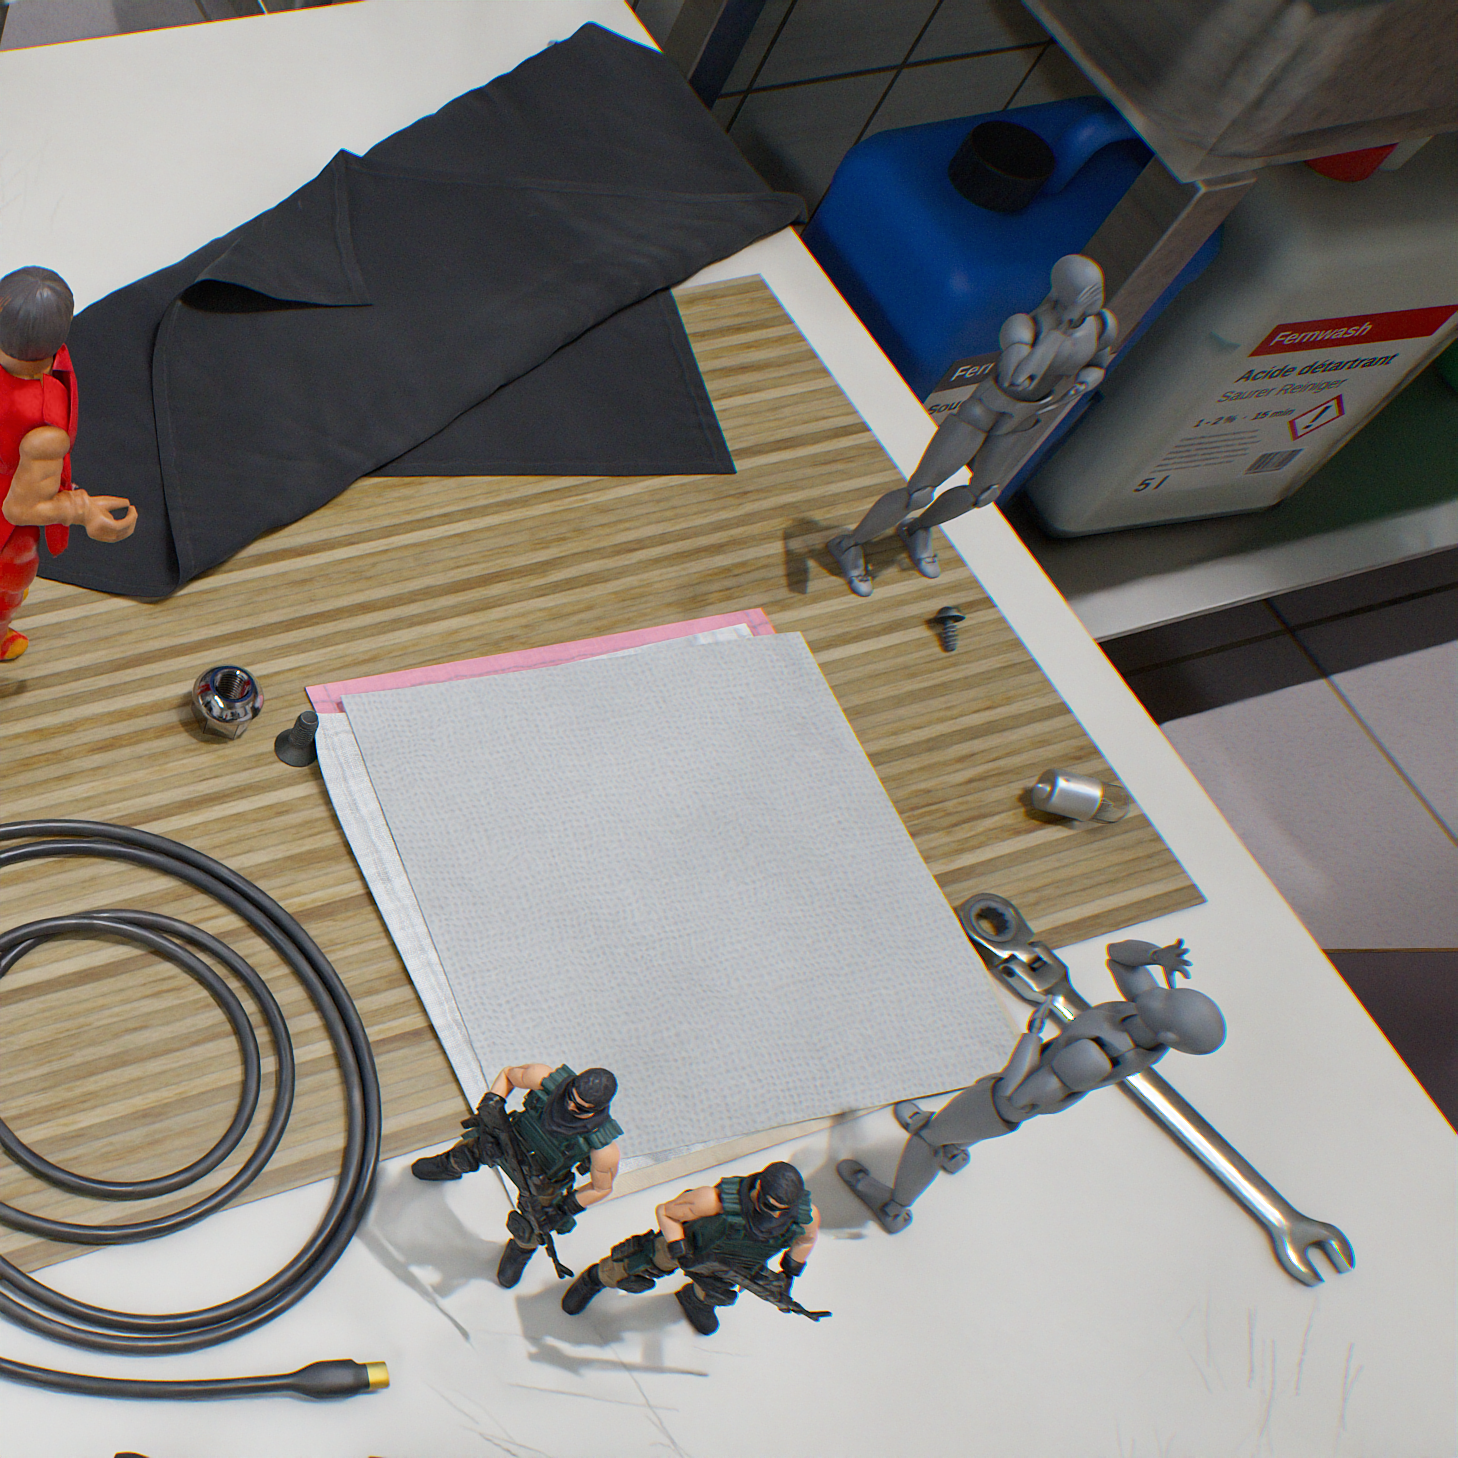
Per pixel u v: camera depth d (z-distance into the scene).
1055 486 1.264
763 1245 0.506
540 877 0.644
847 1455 0.564
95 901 0.625
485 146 0.824
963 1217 0.606
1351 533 1.323
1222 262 1.113
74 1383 0.543
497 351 0.751
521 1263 0.572
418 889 0.636
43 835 0.635
